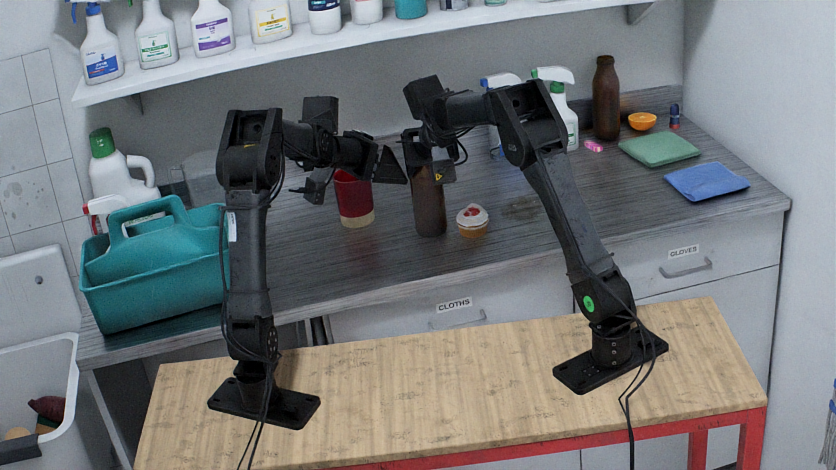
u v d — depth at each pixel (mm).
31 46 1693
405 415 1380
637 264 1983
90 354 1546
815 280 2038
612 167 2177
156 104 1895
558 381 1451
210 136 1990
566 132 1437
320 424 1358
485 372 1471
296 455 1297
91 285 1633
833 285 1972
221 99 1960
